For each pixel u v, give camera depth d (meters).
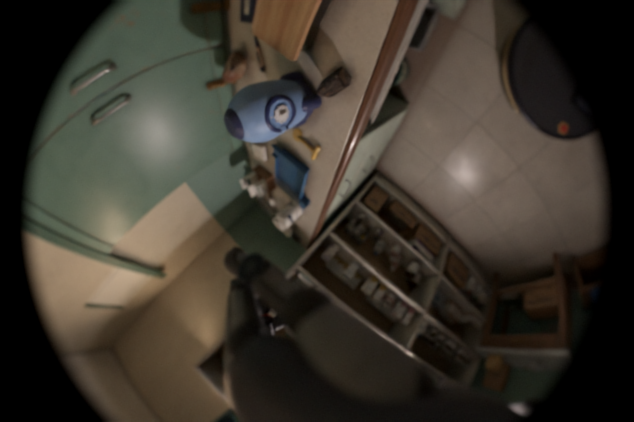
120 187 0.320
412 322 0.849
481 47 0.310
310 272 1.116
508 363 0.432
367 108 0.268
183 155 0.491
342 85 0.228
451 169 0.882
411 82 0.703
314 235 0.898
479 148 0.658
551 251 0.461
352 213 1.252
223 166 0.750
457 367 0.759
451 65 0.484
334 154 0.410
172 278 0.874
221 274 1.001
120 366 0.406
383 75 0.209
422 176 1.087
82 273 0.254
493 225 0.822
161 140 0.377
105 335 0.399
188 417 0.421
